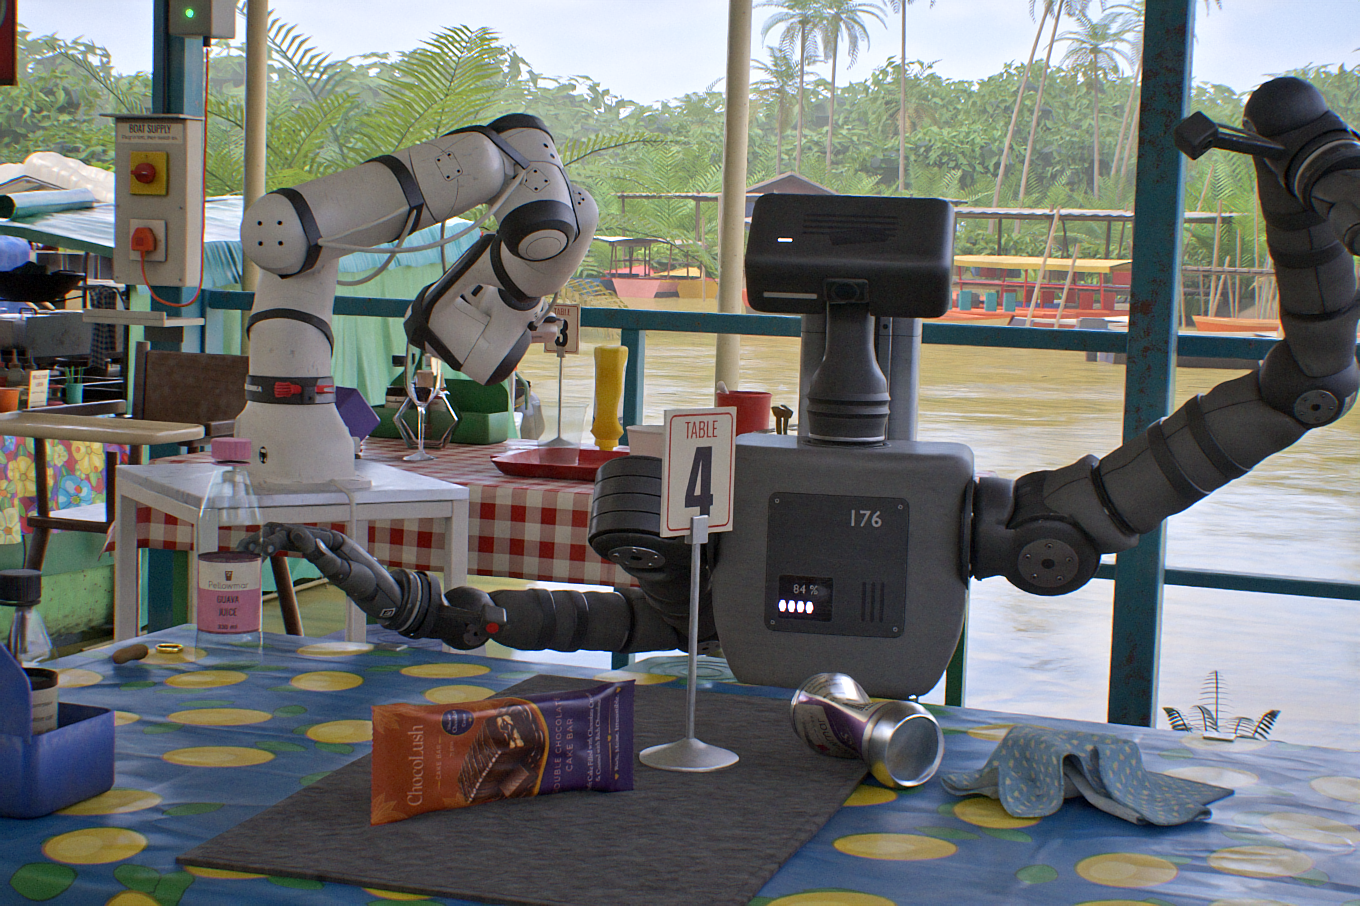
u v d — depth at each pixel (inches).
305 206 113.23
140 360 168.66
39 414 158.06
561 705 56.82
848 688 62.38
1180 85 153.44
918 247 74.30
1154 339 155.50
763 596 77.06
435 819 55.47
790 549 76.59
